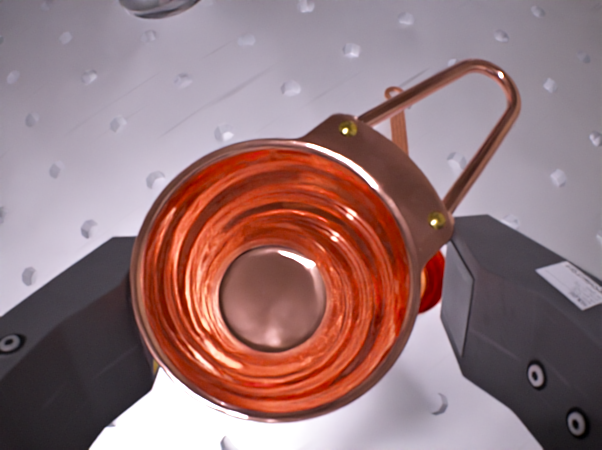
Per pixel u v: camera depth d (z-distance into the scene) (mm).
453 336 92
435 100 297
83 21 328
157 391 251
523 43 310
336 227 105
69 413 70
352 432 242
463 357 86
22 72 318
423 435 240
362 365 87
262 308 115
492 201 276
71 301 75
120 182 288
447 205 91
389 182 91
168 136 295
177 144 293
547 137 288
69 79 313
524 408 72
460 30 313
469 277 81
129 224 279
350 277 108
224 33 317
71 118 303
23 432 59
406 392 247
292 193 104
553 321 63
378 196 91
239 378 91
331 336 108
